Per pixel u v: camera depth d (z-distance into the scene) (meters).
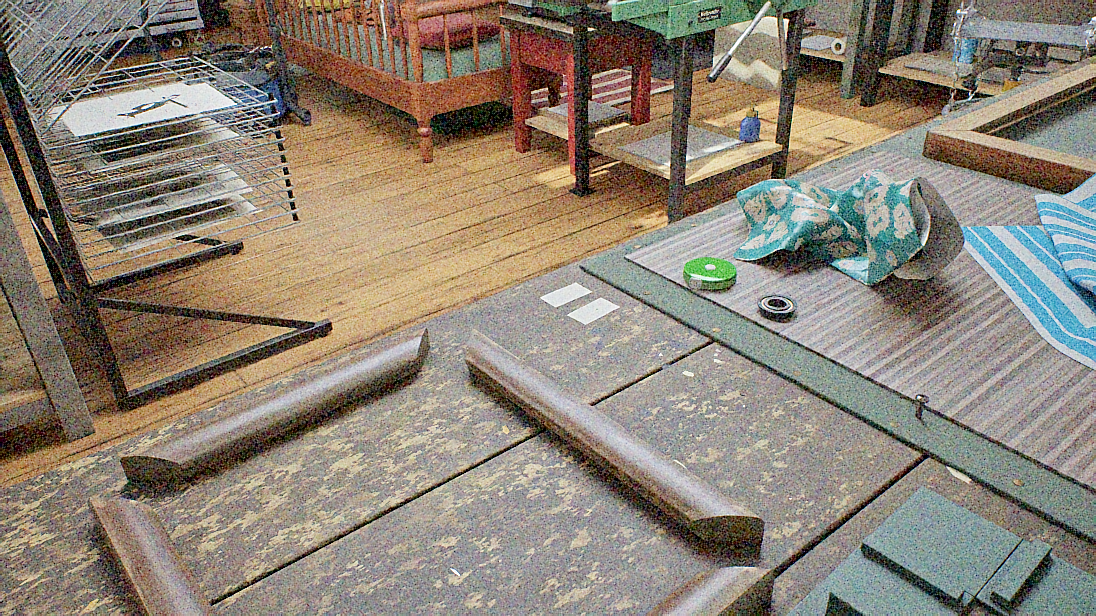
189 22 5.786
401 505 0.546
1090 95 1.256
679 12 2.553
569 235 2.987
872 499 0.538
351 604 0.474
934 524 0.507
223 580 0.492
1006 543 0.492
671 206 2.921
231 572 0.497
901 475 0.555
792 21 2.946
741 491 0.543
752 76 3.287
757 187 0.861
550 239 2.963
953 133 1.023
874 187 0.731
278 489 0.559
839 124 3.972
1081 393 0.611
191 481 0.569
